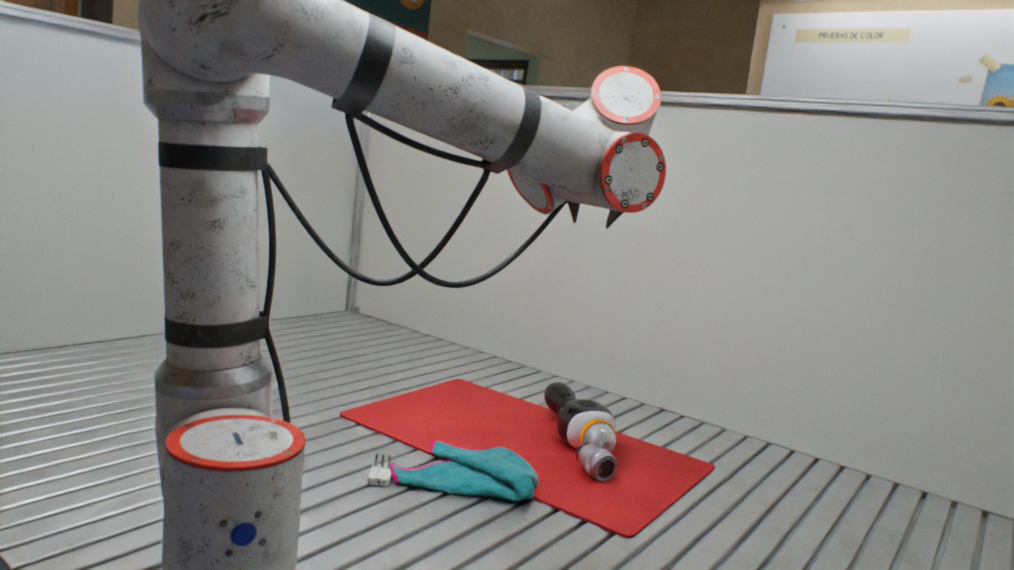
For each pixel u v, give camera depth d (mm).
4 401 1175
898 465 1272
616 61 5308
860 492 1246
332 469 1074
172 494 596
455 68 625
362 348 1728
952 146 1193
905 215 1241
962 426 1210
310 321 1924
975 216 1180
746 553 968
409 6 3633
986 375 1185
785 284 1369
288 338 1739
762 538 1015
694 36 5132
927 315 1231
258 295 741
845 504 1161
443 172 1861
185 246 681
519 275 1739
